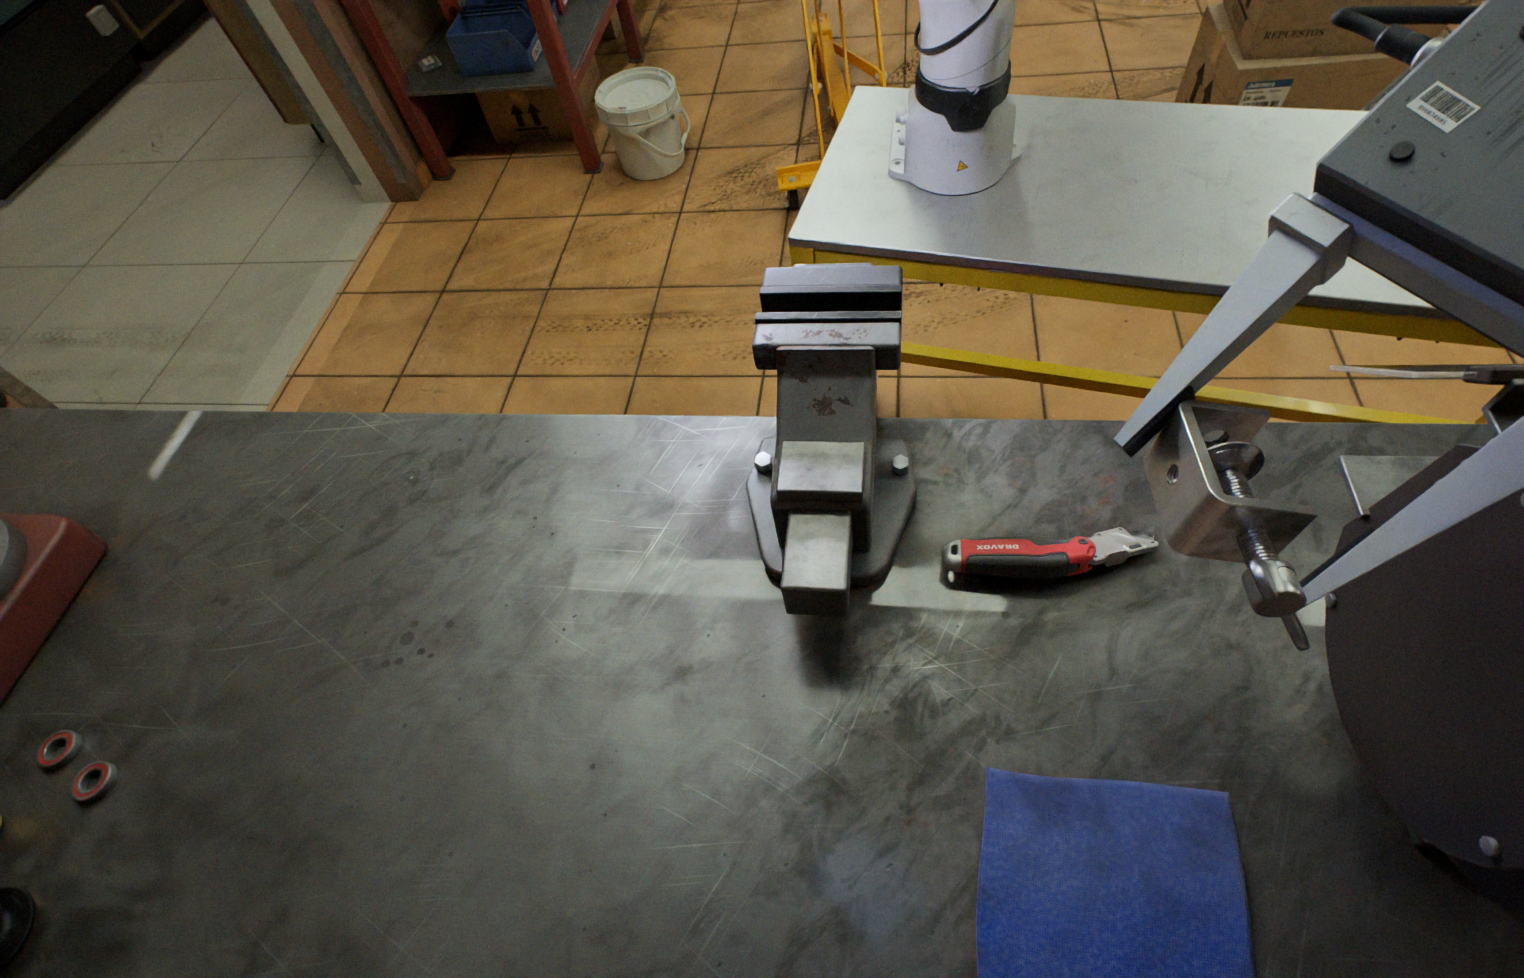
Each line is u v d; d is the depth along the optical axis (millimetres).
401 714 568
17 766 581
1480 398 1659
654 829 502
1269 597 230
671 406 1916
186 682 604
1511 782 310
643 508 648
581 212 2420
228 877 517
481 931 480
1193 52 2199
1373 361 1747
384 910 493
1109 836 468
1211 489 254
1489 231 228
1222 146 1037
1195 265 918
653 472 668
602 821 509
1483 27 237
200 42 3482
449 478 691
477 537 651
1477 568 329
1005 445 641
